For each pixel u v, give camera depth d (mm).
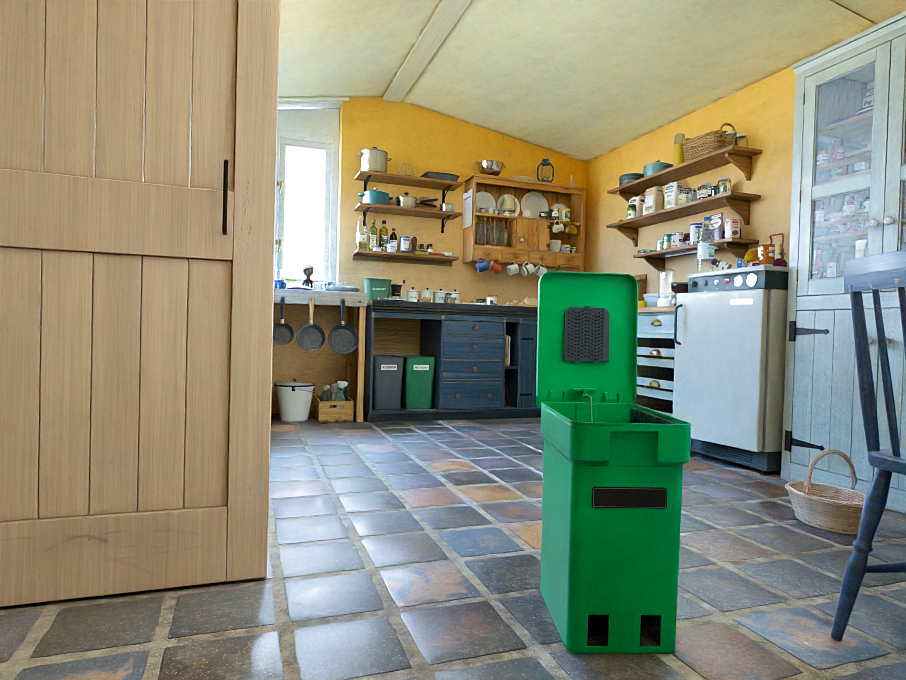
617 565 1262
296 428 3961
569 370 1623
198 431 1524
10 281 1377
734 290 3031
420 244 4900
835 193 2665
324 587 1549
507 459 3168
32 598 1399
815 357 2742
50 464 1414
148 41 1461
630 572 1264
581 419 1589
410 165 4910
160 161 1478
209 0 1506
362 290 4800
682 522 2175
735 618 1441
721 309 3088
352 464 2962
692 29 3270
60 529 1415
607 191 4760
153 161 1472
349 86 4496
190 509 1515
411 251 4737
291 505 2250
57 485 1420
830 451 2190
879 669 1234
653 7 3145
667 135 4449
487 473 2853
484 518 2158
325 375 4716
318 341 4128
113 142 1441
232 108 1532
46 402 1408
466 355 4502
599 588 1262
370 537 1935
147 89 1463
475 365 4530
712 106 4023
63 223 1401
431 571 1671
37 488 1407
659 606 1270
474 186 4861
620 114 4423
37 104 1386
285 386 4177
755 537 2033
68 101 1407
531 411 4751
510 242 5107
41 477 1408
